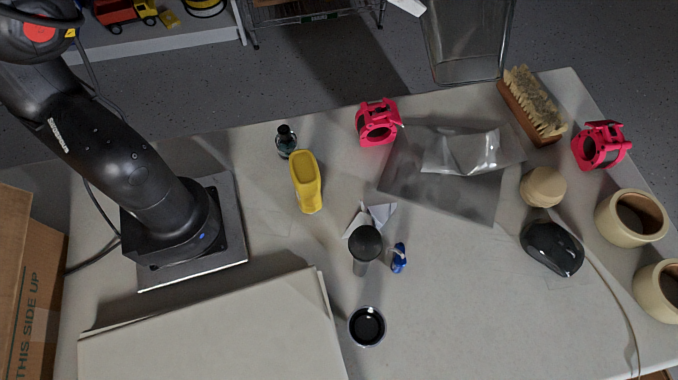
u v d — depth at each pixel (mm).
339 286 651
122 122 462
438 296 646
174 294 641
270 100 1738
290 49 1875
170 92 1751
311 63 1837
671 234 699
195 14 1790
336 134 785
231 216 689
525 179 698
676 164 1619
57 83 446
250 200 718
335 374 561
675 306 643
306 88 1771
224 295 607
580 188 738
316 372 561
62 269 649
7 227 487
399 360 602
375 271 663
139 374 557
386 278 658
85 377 555
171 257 620
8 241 483
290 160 590
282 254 674
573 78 858
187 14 1802
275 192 726
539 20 1985
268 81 1786
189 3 1748
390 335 618
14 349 524
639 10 2028
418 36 1924
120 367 561
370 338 535
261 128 789
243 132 784
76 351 602
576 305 642
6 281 467
